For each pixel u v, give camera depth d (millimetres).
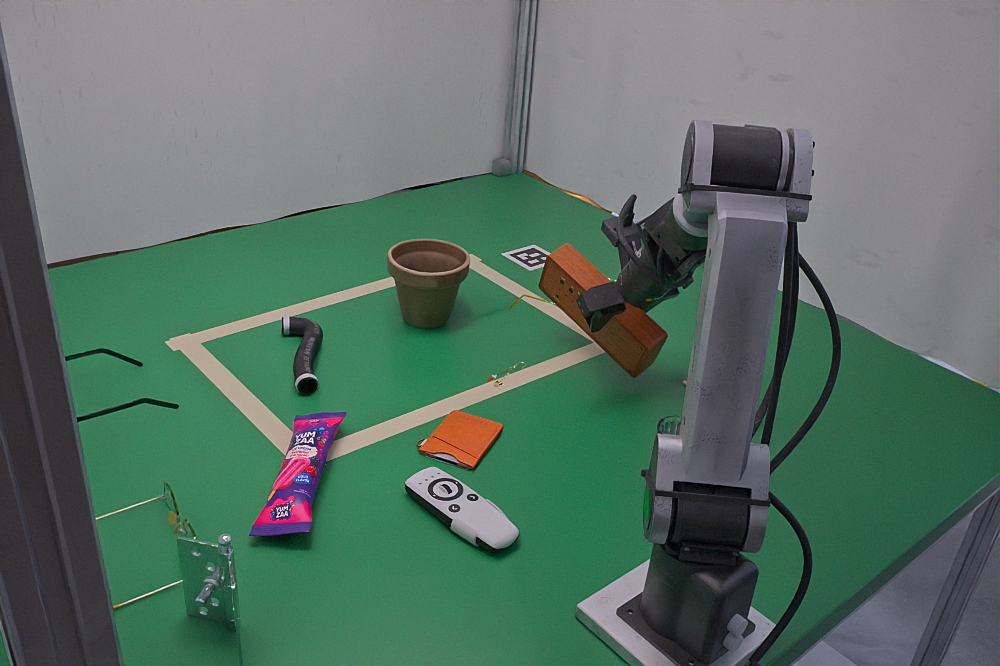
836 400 1188
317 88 1521
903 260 1297
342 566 864
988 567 2114
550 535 923
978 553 1277
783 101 1382
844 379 1236
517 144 1822
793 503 996
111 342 1180
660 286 1005
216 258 1416
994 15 1122
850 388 1217
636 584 849
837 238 1365
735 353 701
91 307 1255
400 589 844
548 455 1039
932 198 1240
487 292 1383
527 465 1020
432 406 1107
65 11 1227
